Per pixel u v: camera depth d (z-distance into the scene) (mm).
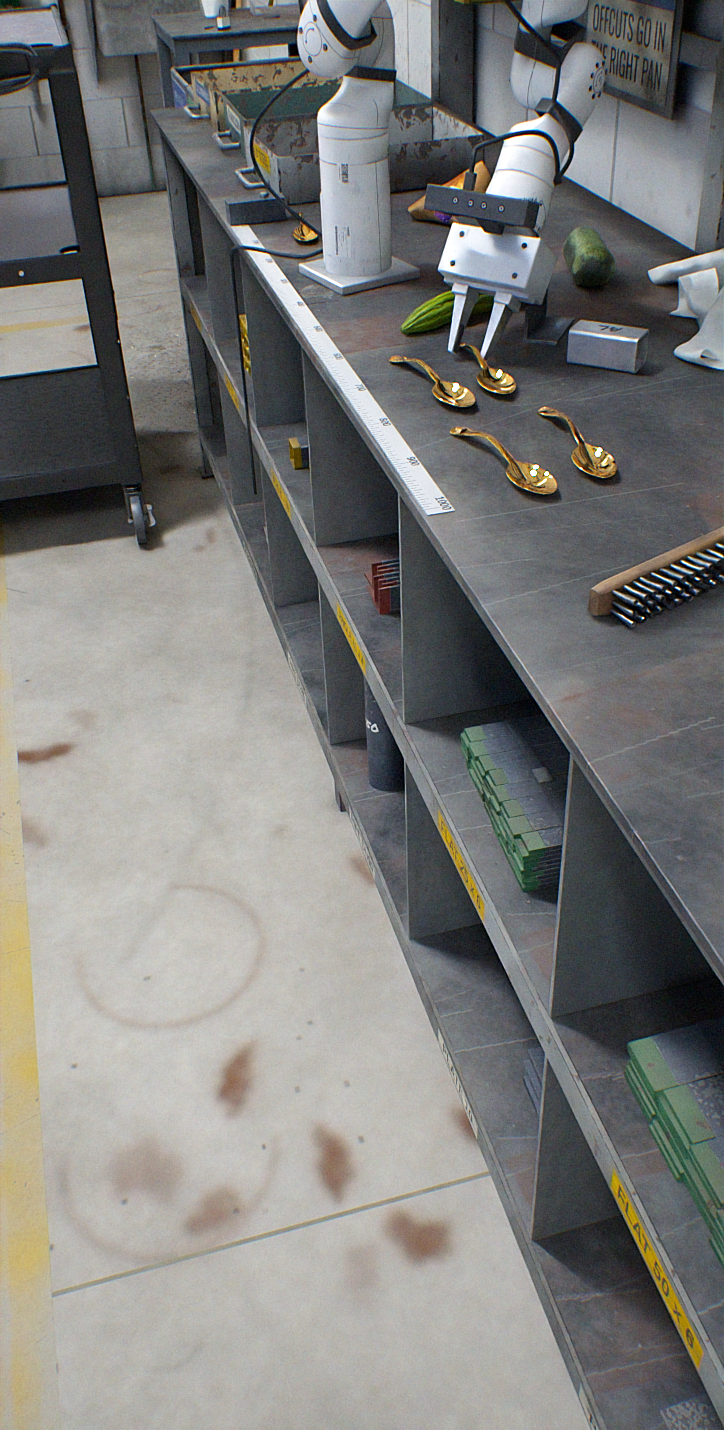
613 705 857
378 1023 1722
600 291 1569
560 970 1044
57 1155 1573
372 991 1769
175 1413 1313
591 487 1128
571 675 888
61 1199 1523
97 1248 1468
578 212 1870
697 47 1717
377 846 1814
